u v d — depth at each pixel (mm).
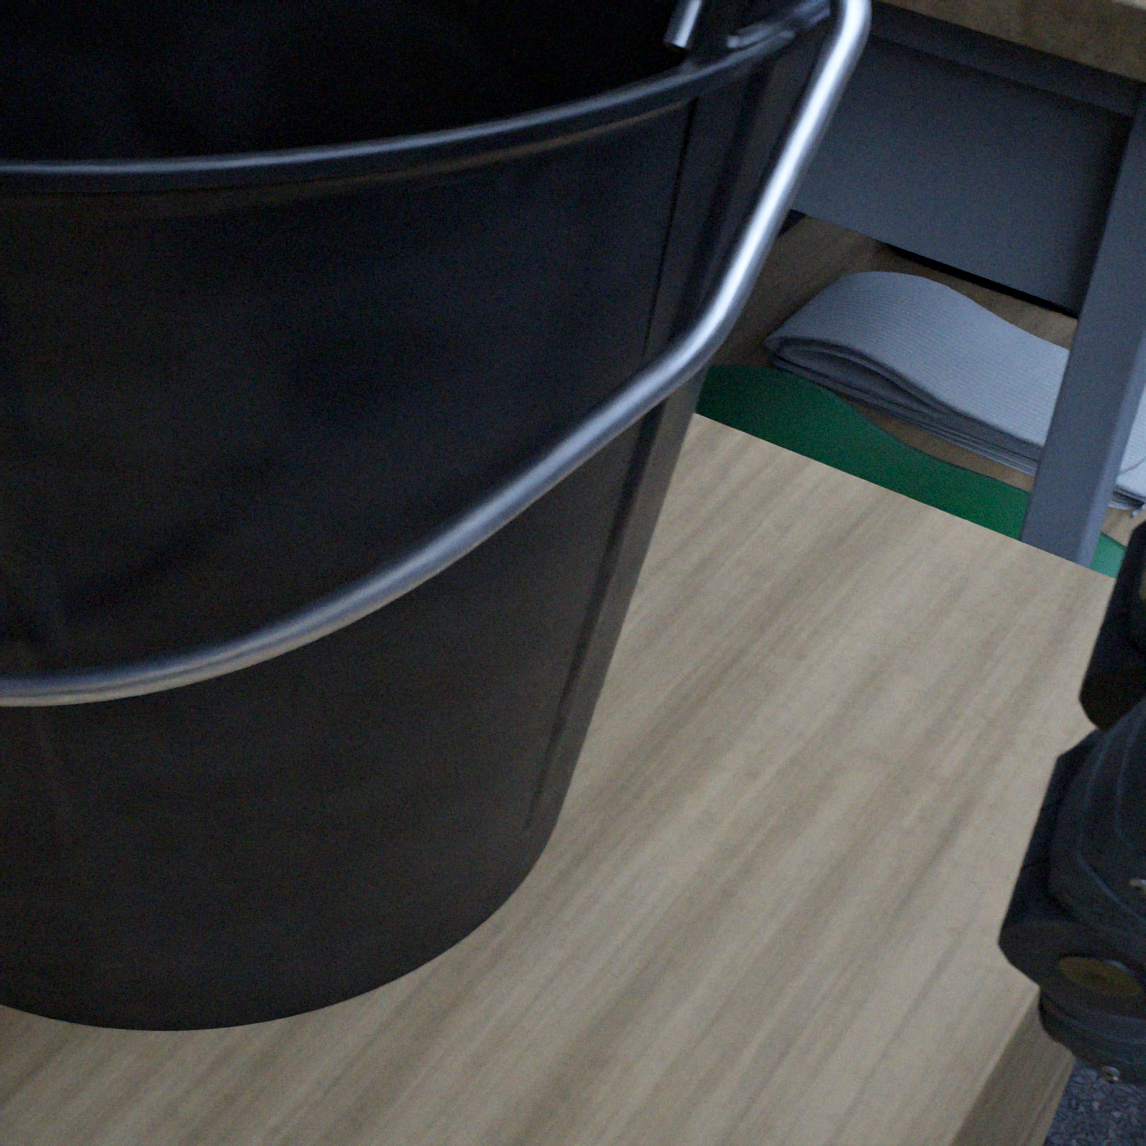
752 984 524
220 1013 496
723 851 559
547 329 366
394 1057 499
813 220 2125
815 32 350
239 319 331
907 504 689
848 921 543
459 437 373
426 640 415
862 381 1859
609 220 356
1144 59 1021
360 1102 488
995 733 604
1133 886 223
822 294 1942
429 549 354
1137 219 1112
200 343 334
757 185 343
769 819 570
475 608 416
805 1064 505
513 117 313
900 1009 521
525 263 349
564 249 353
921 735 601
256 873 454
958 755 595
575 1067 500
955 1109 498
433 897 497
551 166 335
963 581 659
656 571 652
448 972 520
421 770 450
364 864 467
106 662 392
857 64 1195
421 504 382
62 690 376
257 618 388
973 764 593
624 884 548
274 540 373
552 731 487
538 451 350
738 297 342
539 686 462
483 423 374
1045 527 1252
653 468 444
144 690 372
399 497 377
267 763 424
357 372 348
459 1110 488
